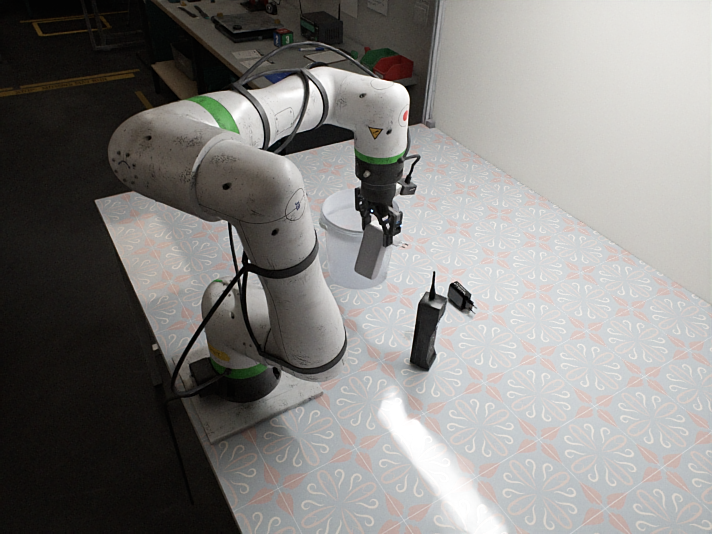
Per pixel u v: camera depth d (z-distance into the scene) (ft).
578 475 3.569
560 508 3.392
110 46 17.485
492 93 6.387
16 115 13.821
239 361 3.627
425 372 4.176
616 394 4.089
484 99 6.526
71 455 6.747
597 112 5.291
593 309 4.796
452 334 4.495
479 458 3.633
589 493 3.476
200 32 10.294
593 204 5.649
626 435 3.818
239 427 3.690
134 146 2.391
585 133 5.476
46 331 8.292
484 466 3.590
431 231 5.601
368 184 3.756
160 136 2.361
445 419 3.857
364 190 3.818
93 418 7.161
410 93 9.346
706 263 4.824
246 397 3.819
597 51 5.102
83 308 8.696
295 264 2.533
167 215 5.632
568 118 5.594
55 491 6.392
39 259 9.572
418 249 5.359
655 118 4.823
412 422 3.827
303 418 3.817
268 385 3.878
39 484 6.450
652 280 5.135
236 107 2.769
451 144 7.113
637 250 5.372
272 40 10.113
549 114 5.782
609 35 4.956
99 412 7.234
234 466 3.519
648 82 4.780
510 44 5.946
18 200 10.937
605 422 3.893
